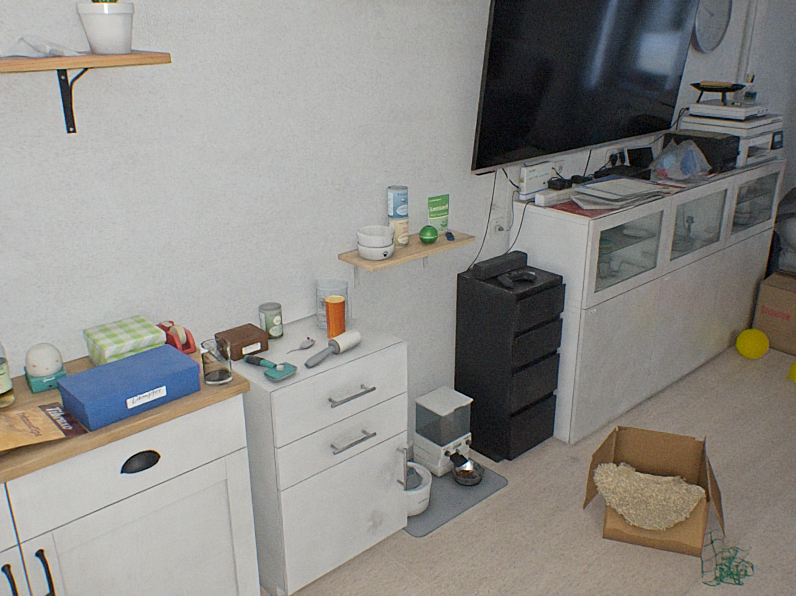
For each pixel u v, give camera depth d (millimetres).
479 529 2808
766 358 4141
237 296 2439
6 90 1826
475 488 3040
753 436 3401
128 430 1792
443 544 2731
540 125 3039
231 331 2396
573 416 3263
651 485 2597
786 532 2787
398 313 2973
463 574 2588
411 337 3064
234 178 2315
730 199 3720
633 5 3163
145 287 2213
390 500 2618
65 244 2022
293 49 2332
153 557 1981
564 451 3293
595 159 3611
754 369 4018
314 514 2379
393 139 2709
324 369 2276
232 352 2320
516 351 2964
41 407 1850
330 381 2269
